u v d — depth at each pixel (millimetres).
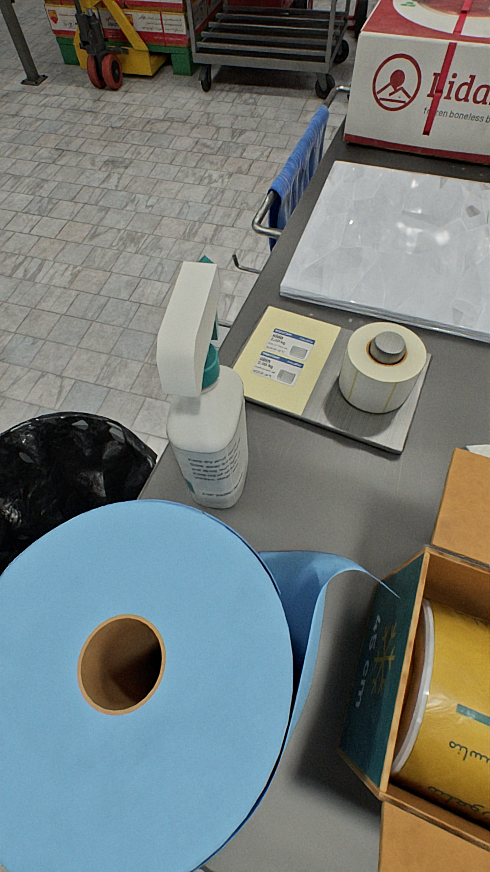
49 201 2234
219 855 334
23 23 3480
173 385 277
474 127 726
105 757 205
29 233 2107
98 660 249
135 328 1765
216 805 195
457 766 259
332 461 497
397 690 258
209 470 377
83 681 223
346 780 353
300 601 305
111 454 915
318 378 541
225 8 2842
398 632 295
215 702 214
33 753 207
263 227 750
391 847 209
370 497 474
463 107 710
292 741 368
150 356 1687
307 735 369
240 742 206
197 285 280
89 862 187
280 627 230
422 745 264
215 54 2554
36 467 978
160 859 186
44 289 1903
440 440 505
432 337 583
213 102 2694
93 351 1712
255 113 2604
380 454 499
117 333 1755
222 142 2454
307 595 298
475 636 295
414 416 523
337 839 336
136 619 238
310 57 2481
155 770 202
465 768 258
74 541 258
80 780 201
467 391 538
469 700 265
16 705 217
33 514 1002
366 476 486
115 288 1888
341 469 492
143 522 262
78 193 2260
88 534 260
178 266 1943
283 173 822
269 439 515
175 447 352
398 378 454
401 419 506
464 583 320
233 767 201
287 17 2691
